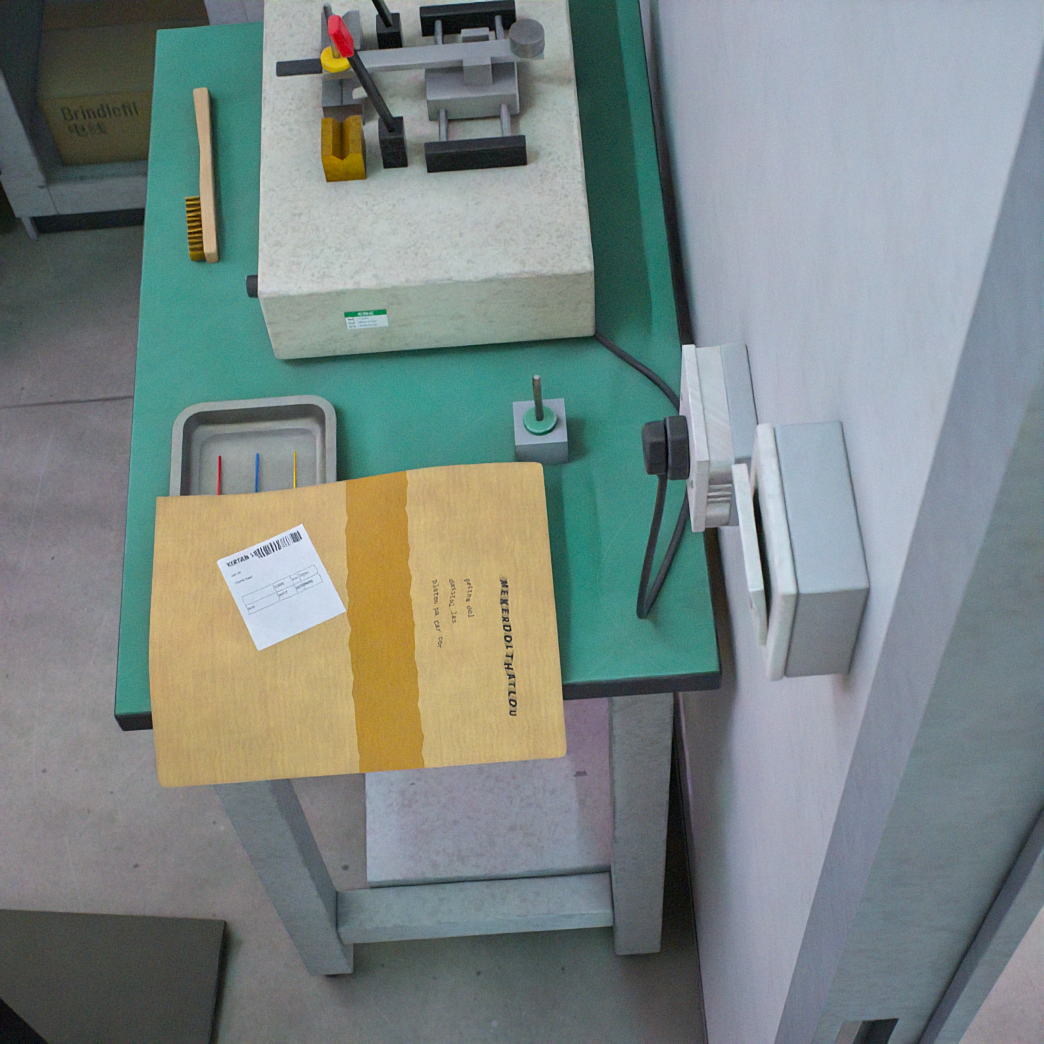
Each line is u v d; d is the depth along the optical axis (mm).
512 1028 2020
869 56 680
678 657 1350
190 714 1338
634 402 1464
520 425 1421
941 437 551
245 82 1662
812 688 960
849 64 722
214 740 1337
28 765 2212
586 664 1351
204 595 1368
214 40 1691
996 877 757
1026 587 534
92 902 2120
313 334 1460
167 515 1407
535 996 2036
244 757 1337
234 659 1341
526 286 1421
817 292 846
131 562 1417
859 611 779
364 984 2054
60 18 2533
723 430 1113
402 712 1340
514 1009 2031
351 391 1485
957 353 574
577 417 1460
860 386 751
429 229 1436
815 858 996
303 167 1476
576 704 2003
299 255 1431
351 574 1365
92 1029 2020
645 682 1348
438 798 1958
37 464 2429
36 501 2400
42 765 2211
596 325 1504
